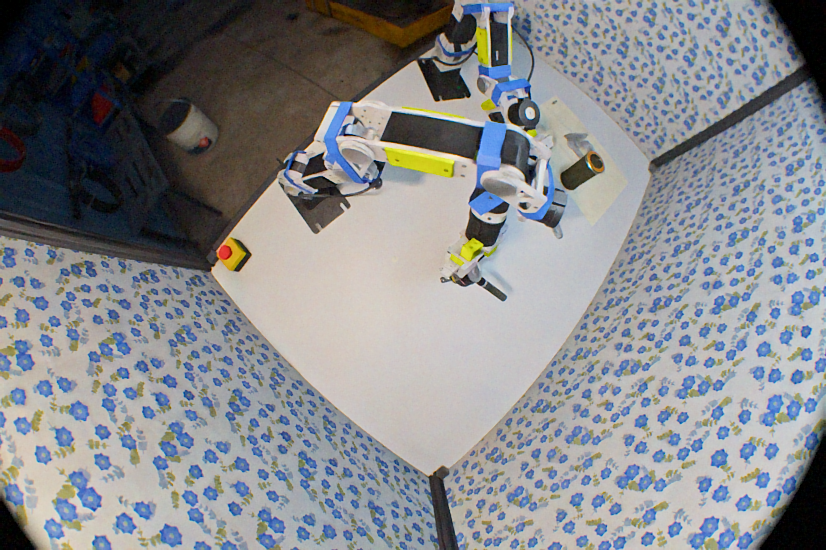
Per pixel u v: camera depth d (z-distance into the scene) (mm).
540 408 542
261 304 682
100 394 167
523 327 666
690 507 95
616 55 512
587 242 687
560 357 626
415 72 752
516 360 657
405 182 710
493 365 657
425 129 291
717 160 352
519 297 674
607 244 685
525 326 666
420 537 359
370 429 644
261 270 691
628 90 581
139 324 313
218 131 1663
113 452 132
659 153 651
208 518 165
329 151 325
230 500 212
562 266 681
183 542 115
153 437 197
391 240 694
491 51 436
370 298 680
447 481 580
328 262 691
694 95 369
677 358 282
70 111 720
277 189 715
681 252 403
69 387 128
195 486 191
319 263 691
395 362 662
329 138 307
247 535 181
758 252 176
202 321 488
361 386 657
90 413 137
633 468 223
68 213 565
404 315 674
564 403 484
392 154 299
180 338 387
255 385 473
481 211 371
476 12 371
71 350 158
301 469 362
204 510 171
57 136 587
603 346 499
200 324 474
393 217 700
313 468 385
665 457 187
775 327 106
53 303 159
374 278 685
